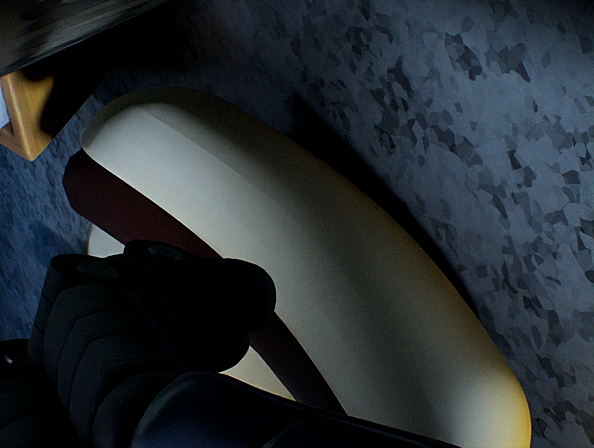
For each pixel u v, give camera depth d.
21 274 0.591
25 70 0.407
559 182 0.282
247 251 0.315
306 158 0.332
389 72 0.315
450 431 0.281
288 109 0.357
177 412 0.171
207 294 0.231
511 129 0.288
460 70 0.294
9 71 0.270
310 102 0.347
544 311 0.303
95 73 0.428
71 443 0.200
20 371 0.222
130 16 0.282
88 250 0.372
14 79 0.404
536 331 0.308
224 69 0.376
